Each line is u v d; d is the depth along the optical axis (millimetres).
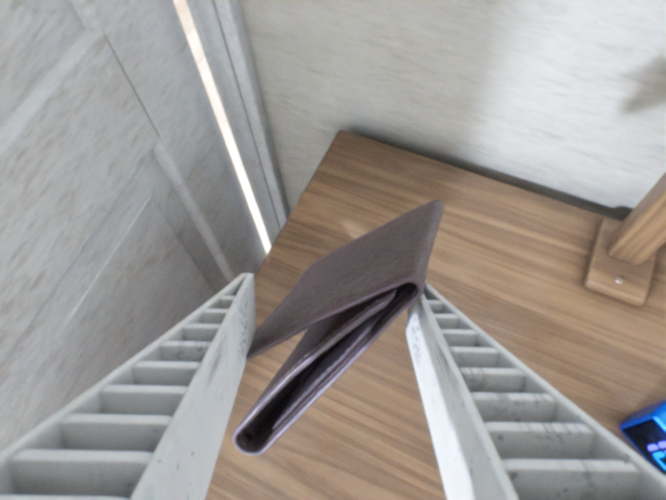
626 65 446
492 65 505
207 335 128
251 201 1641
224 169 857
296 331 148
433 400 125
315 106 677
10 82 453
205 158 788
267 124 756
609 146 526
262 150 796
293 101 689
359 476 469
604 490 82
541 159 582
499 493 76
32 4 445
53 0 469
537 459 83
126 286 702
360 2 510
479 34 483
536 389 106
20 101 467
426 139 638
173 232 773
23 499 72
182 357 119
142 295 747
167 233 758
